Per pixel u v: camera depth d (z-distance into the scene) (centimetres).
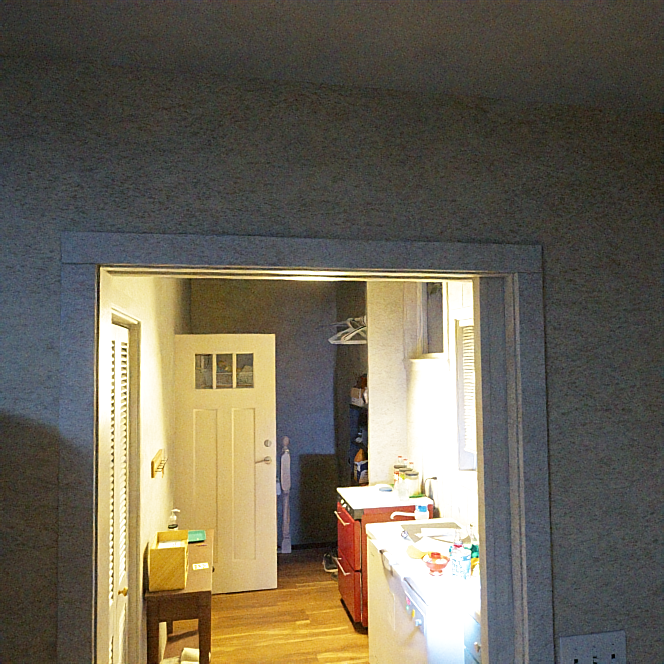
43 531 104.0
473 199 124.5
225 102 114.7
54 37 101.0
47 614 103.4
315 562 519.9
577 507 125.8
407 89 122.2
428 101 123.6
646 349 131.3
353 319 528.7
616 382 129.3
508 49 106.8
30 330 105.3
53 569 104.0
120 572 225.9
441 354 423.3
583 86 121.9
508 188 126.4
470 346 369.8
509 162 126.8
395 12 95.0
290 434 729.6
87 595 103.5
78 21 96.4
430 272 121.7
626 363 130.1
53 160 107.6
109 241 107.4
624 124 133.2
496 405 127.7
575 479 126.0
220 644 372.0
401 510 394.2
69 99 108.7
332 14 95.3
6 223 105.4
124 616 234.7
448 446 383.6
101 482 109.0
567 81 119.6
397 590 284.5
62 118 108.3
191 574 282.8
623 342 130.2
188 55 107.5
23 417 104.3
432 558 261.9
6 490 103.1
